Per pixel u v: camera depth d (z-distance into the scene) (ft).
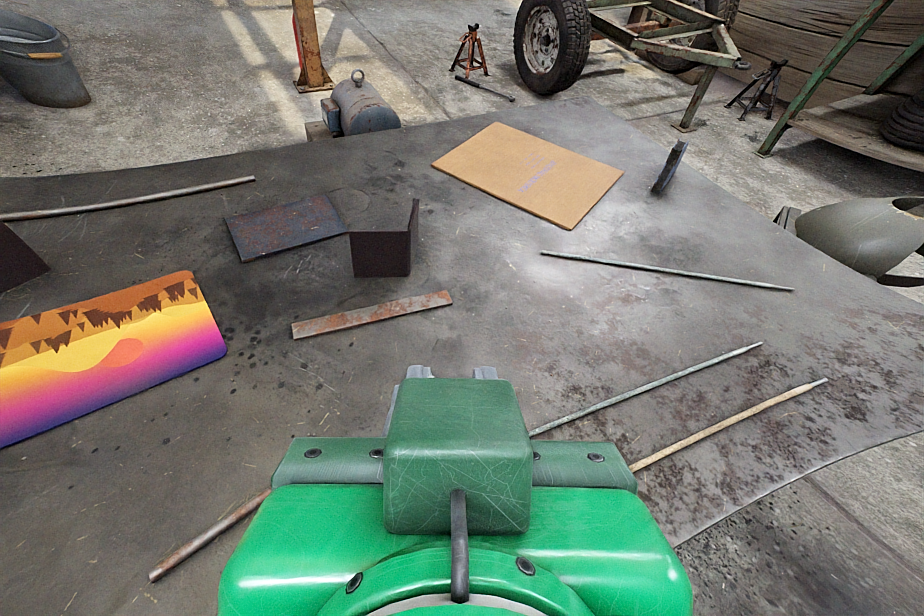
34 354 1.726
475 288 2.107
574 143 3.076
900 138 7.290
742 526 4.080
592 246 2.369
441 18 12.386
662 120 9.221
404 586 0.276
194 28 10.548
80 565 1.330
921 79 8.386
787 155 8.538
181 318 1.866
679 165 2.968
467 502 0.329
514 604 0.269
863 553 4.095
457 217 2.457
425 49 10.880
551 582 0.294
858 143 7.455
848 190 7.815
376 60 10.251
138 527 1.378
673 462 1.614
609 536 0.341
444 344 1.878
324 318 1.906
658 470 1.591
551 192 2.647
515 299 2.078
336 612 0.286
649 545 0.335
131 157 7.090
